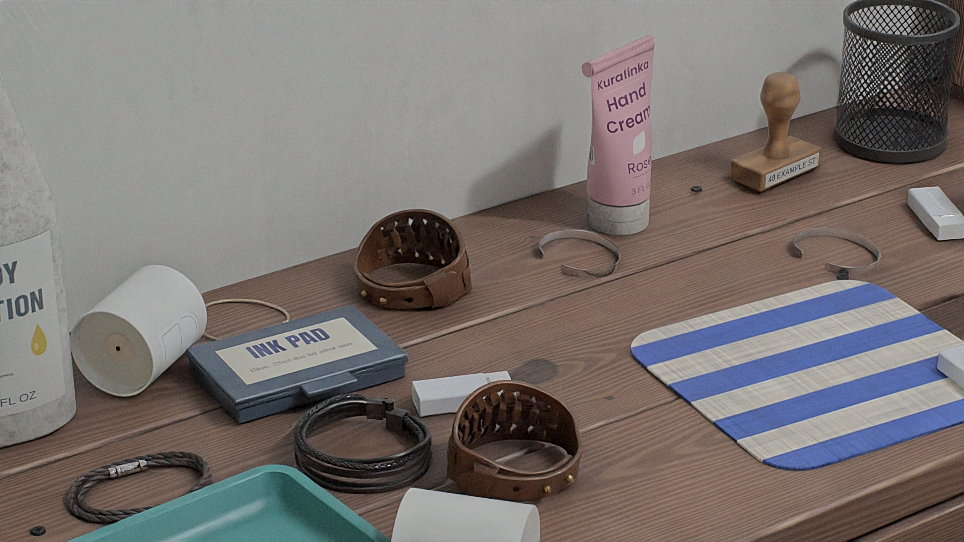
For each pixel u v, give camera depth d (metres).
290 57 1.429
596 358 1.381
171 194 1.418
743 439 1.293
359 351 1.352
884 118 1.617
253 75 1.418
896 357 1.377
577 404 1.333
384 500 1.242
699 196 1.583
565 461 1.243
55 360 1.284
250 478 1.220
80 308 1.412
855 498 1.246
